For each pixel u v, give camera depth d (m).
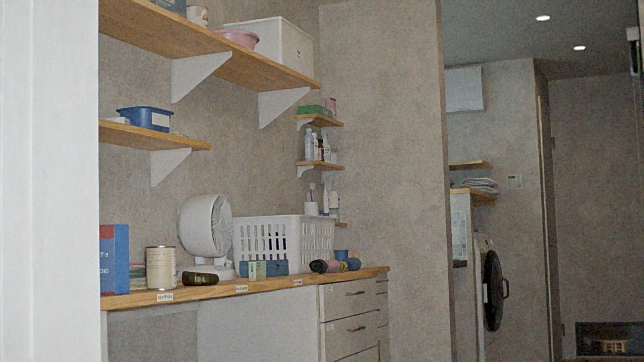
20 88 1.005
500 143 5.809
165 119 2.631
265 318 2.924
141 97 2.794
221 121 3.317
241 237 3.167
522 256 5.695
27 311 0.992
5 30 0.986
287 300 2.895
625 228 6.307
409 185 4.143
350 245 4.245
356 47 4.307
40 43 1.035
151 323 2.765
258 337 2.930
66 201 1.065
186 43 2.762
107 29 2.556
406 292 4.111
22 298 0.986
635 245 6.270
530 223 5.689
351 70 4.310
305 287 2.872
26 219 1.001
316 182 4.227
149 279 2.004
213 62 2.908
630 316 6.248
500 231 5.767
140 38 2.677
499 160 5.804
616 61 5.959
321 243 3.319
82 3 1.120
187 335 2.973
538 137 5.751
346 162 4.285
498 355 5.426
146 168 2.796
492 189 5.486
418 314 4.079
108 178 2.594
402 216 4.146
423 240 4.095
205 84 3.213
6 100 0.981
